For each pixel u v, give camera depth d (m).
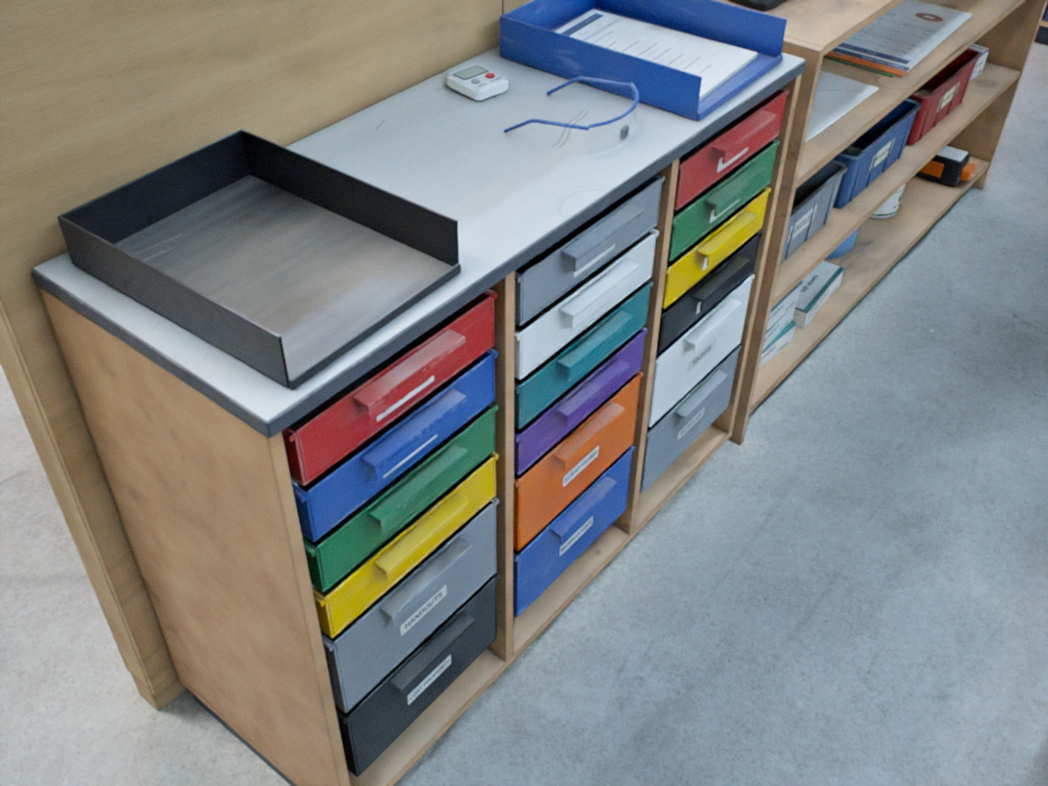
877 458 2.173
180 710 1.710
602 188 1.304
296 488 1.087
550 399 1.428
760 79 1.551
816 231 2.155
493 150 1.376
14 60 1.050
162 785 1.611
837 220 2.199
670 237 1.521
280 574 1.148
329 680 1.271
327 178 1.219
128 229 1.197
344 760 1.392
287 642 1.248
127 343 1.088
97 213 1.155
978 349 2.453
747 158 1.725
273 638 1.274
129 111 1.177
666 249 1.507
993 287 2.646
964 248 2.781
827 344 2.462
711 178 1.535
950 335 2.493
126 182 1.213
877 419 2.264
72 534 1.474
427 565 1.348
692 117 1.444
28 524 2.011
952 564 1.960
